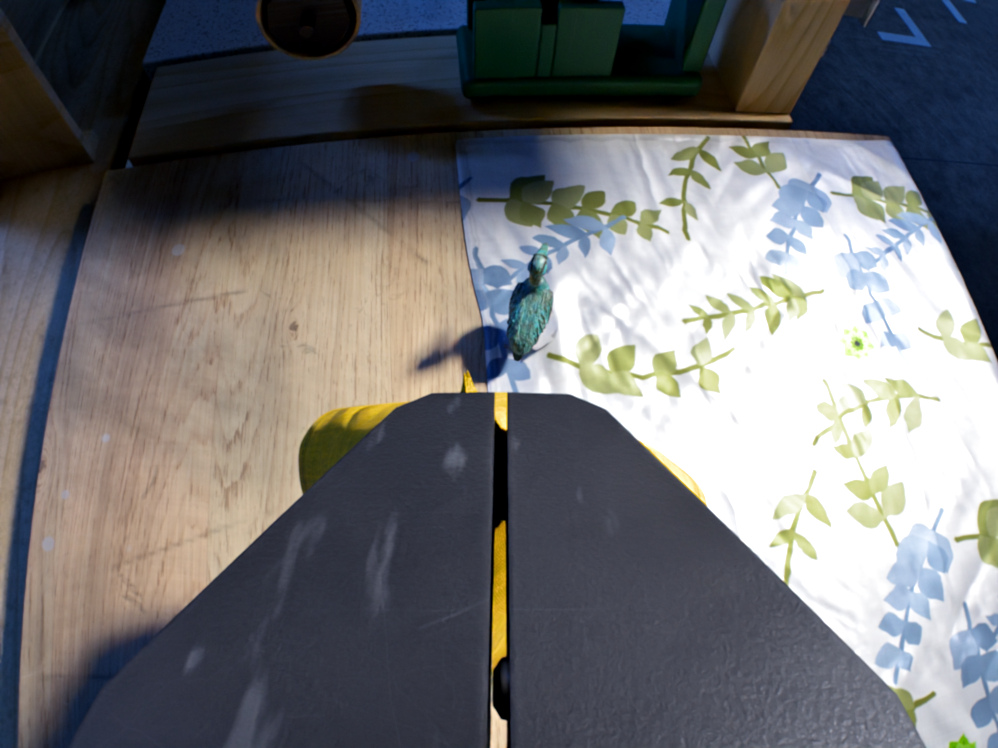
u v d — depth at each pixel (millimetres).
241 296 424
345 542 64
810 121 1659
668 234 459
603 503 70
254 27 552
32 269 476
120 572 343
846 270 455
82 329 409
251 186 466
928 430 402
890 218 482
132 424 382
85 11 634
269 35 438
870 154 512
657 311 431
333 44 452
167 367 400
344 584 58
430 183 471
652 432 394
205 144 484
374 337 415
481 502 70
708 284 442
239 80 518
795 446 393
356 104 506
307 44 448
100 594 337
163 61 534
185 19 560
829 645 50
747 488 381
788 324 432
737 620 54
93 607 333
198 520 360
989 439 400
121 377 395
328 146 485
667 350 418
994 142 1708
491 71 477
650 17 577
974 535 371
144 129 492
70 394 389
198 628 52
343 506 69
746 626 53
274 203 459
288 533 65
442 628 53
